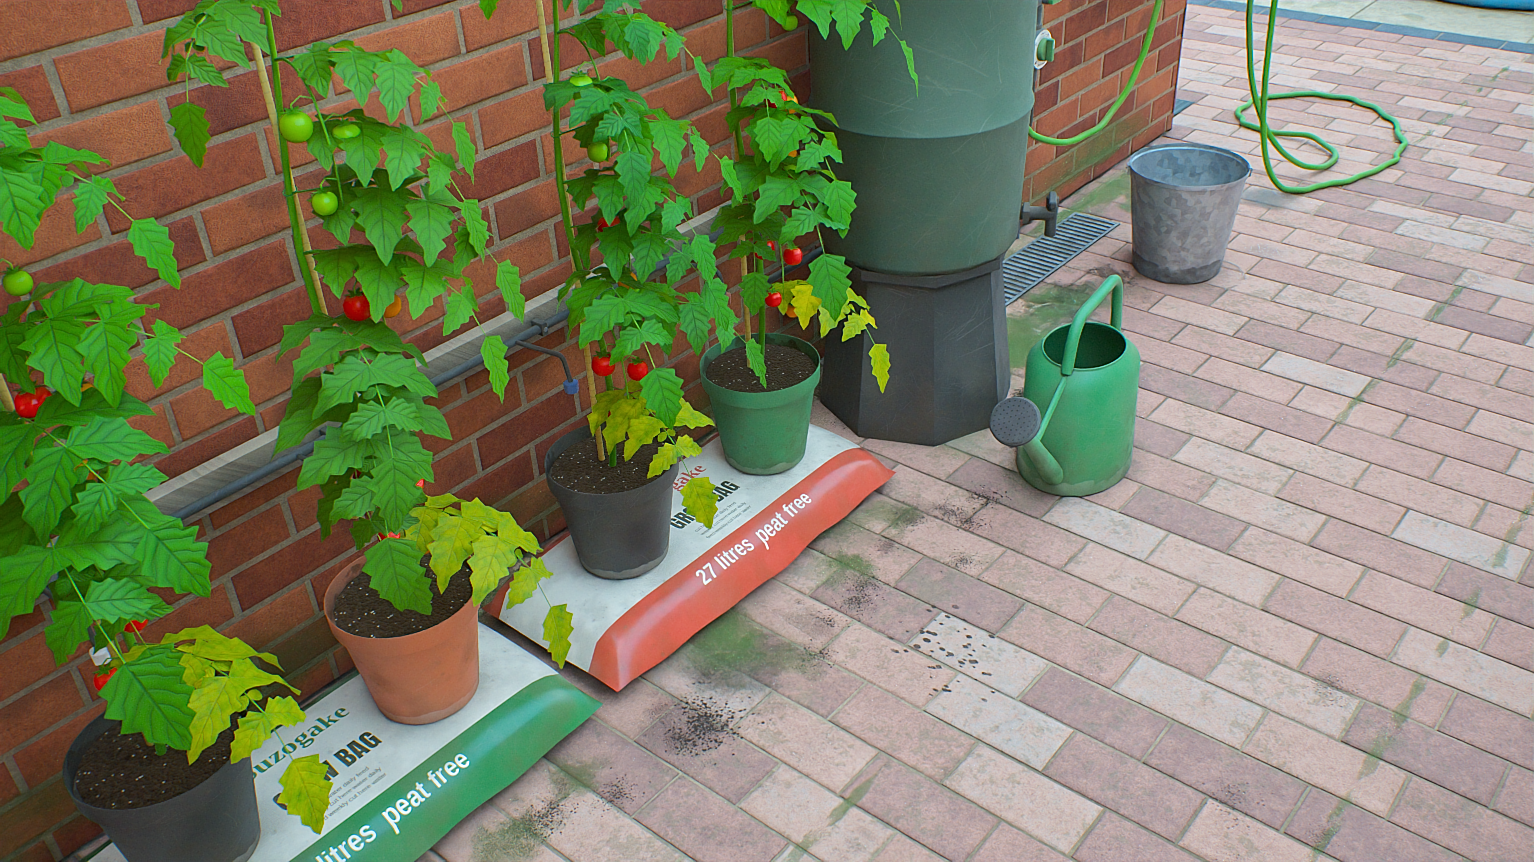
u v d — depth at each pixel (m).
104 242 1.586
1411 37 4.601
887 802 1.831
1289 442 2.531
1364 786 1.816
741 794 1.857
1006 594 2.192
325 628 2.042
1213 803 1.801
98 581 1.316
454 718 1.860
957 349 2.505
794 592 2.223
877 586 2.222
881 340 2.505
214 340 1.738
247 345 1.777
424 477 1.516
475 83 1.930
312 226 1.800
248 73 1.657
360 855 1.695
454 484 2.155
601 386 2.355
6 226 1.070
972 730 1.937
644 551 2.073
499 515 1.746
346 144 1.398
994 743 1.914
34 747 1.724
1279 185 3.495
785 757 1.910
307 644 2.024
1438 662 2.012
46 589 1.600
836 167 2.351
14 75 1.450
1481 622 2.082
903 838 1.778
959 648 2.087
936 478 2.491
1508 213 3.356
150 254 1.193
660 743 1.944
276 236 1.762
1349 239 3.270
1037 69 3.018
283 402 1.851
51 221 1.529
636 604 2.061
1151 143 3.870
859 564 2.276
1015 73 2.240
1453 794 1.804
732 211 2.042
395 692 1.796
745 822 1.813
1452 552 2.231
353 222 1.443
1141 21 3.574
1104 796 1.823
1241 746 1.894
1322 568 2.211
